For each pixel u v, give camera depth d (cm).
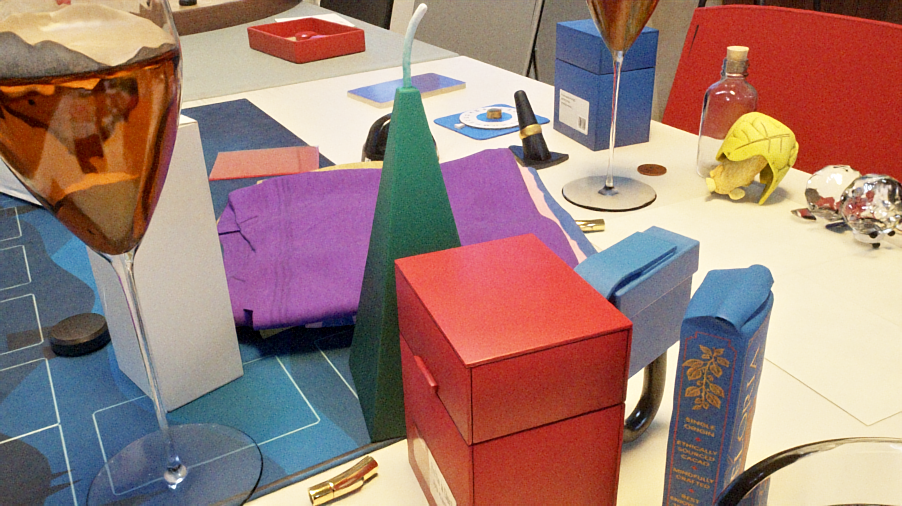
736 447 24.6
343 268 43.1
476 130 73.8
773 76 93.6
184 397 37.2
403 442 34.8
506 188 52.3
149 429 35.9
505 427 24.5
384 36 116.5
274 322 39.6
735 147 54.9
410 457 33.0
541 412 24.8
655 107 272.7
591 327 24.4
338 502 31.6
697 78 101.4
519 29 128.9
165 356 35.8
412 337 28.6
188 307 35.8
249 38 111.0
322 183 54.2
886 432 34.3
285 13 137.8
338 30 111.2
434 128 75.5
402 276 28.3
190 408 37.2
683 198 58.2
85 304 46.5
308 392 38.0
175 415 36.7
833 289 45.3
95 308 46.1
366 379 35.8
